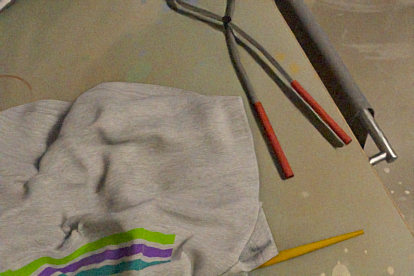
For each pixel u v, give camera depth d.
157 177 0.375
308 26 0.544
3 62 0.421
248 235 0.350
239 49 0.447
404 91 1.349
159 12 0.461
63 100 0.408
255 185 0.377
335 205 0.381
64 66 0.424
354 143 0.409
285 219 0.373
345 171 0.396
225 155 0.380
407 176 1.224
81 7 0.457
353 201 0.384
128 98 0.405
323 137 0.410
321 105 0.425
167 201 0.337
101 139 0.369
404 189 1.206
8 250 0.298
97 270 0.324
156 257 0.325
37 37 0.437
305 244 0.364
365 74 1.367
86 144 0.364
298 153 0.401
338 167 0.397
